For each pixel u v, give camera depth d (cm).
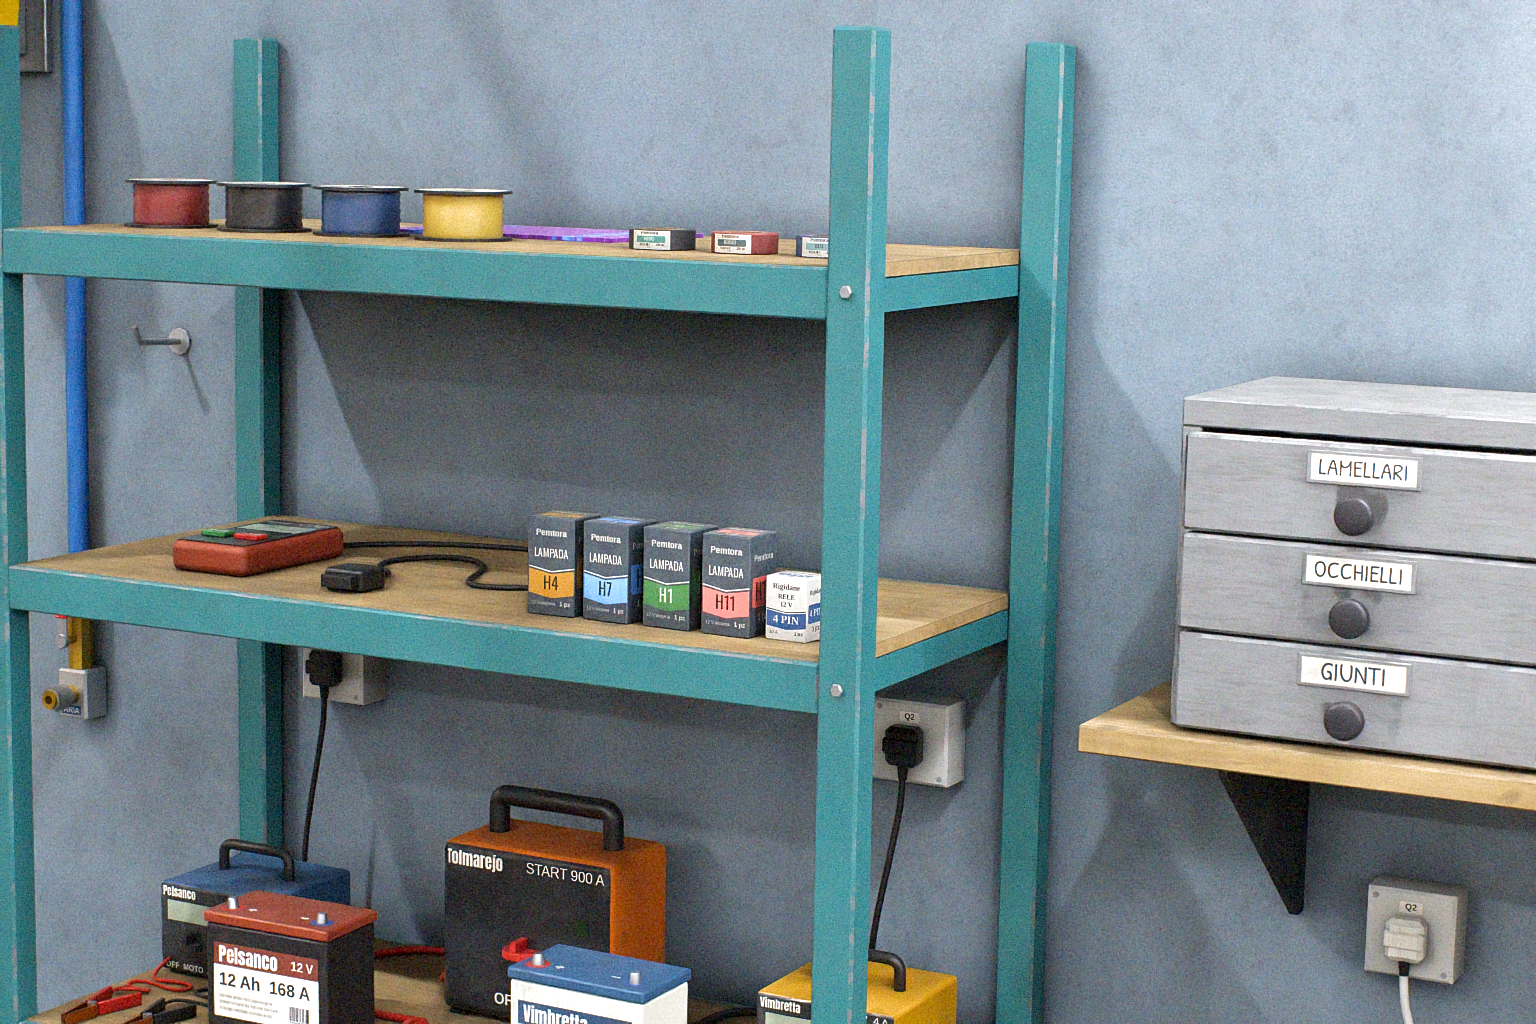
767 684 241.5
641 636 249.9
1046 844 279.4
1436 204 254.9
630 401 297.4
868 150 230.8
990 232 275.8
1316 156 259.6
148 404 328.3
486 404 306.0
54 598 278.5
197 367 324.2
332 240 263.1
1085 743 244.9
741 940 298.8
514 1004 268.0
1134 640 273.8
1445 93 253.3
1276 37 260.0
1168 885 275.1
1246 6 261.0
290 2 311.9
